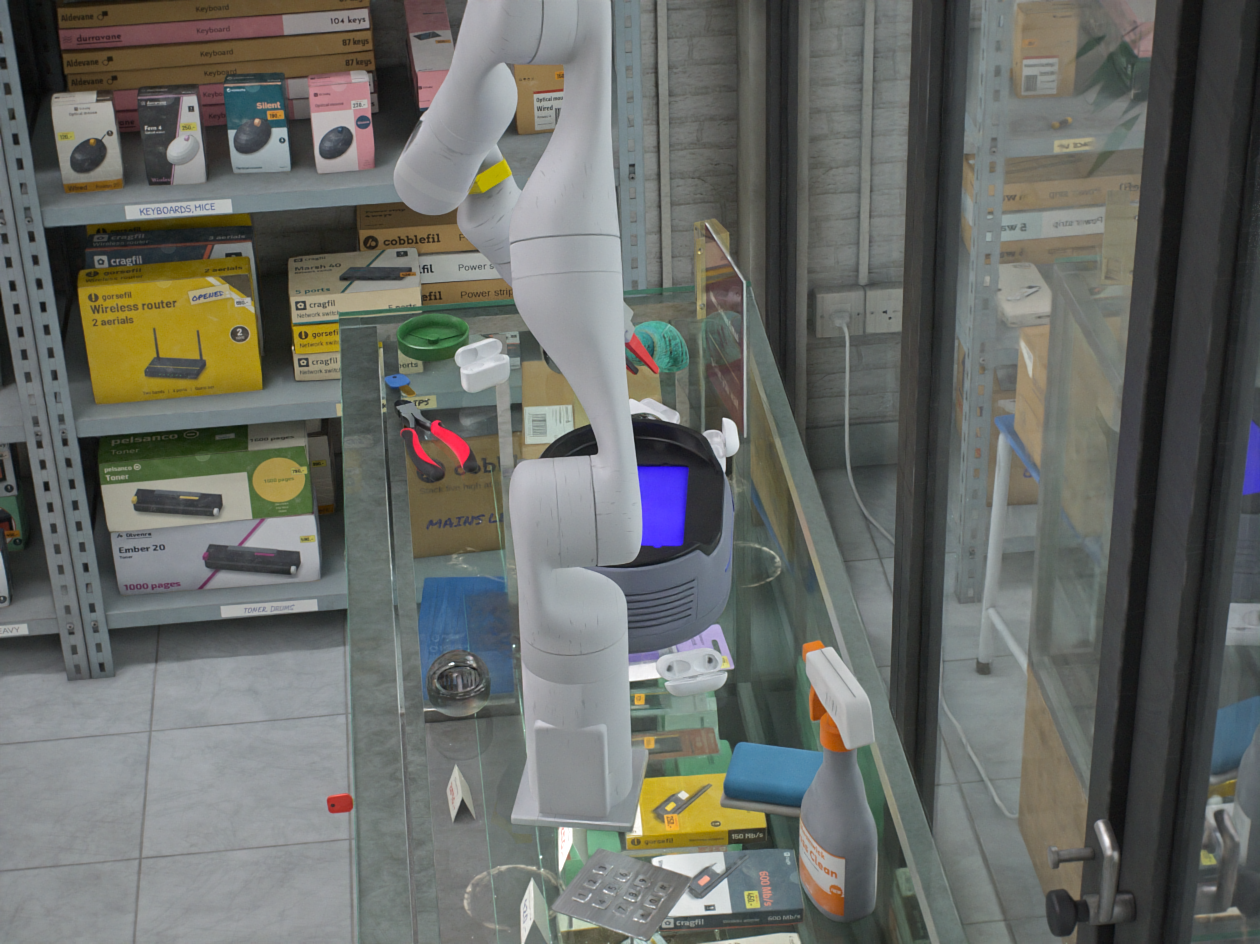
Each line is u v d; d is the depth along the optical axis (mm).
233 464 3924
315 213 4169
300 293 3818
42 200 3653
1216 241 1535
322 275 3865
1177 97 1560
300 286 3837
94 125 3620
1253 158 1500
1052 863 1888
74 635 4000
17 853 3686
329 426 4194
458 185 2366
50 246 4148
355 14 3797
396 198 3680
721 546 2470
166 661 4080
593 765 2199
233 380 3855
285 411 3839
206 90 3831
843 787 2068
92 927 3546
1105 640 1811
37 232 3643
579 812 2228
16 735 3925
